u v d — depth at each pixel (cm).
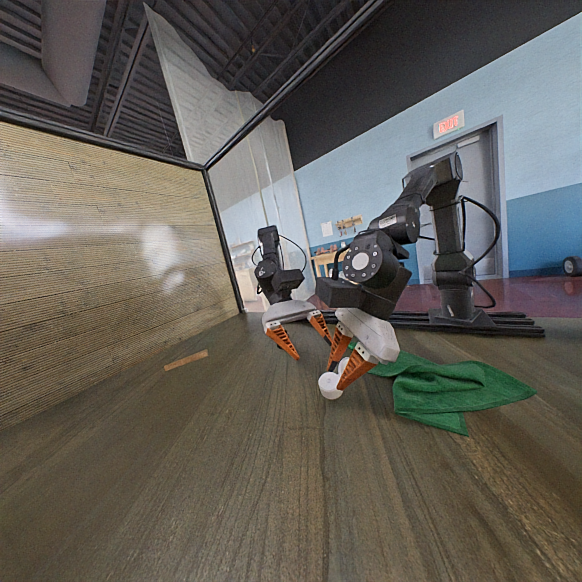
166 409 45.2
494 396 30.1
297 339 66.1
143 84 290.6
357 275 24.0
